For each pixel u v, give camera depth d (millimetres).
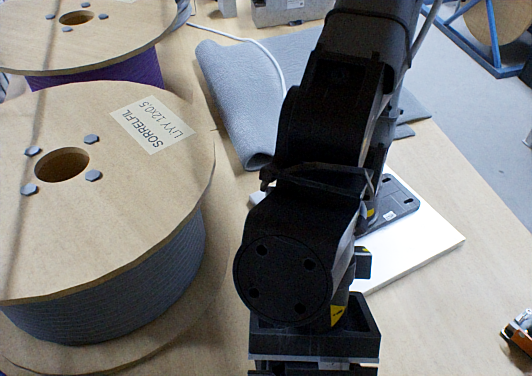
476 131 1954
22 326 474
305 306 246
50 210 412
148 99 535
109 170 449
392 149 719
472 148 1876
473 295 531
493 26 2206
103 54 615
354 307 390
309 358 330
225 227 598
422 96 2151
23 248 382
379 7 294
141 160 458
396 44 286
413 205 603
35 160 462
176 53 955
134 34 655
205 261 560
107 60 606
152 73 746
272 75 867
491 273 551
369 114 274
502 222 608
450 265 561
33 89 702
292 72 874
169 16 695
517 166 1792
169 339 488
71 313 432
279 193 287
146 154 465
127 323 474
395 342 492
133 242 384
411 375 466
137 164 454
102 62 604
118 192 427
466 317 511
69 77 655
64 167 495
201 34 1014
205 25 1045
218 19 1066
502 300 525
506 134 1935
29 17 704
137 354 477
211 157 459
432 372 468
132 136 486
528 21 2043
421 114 768
